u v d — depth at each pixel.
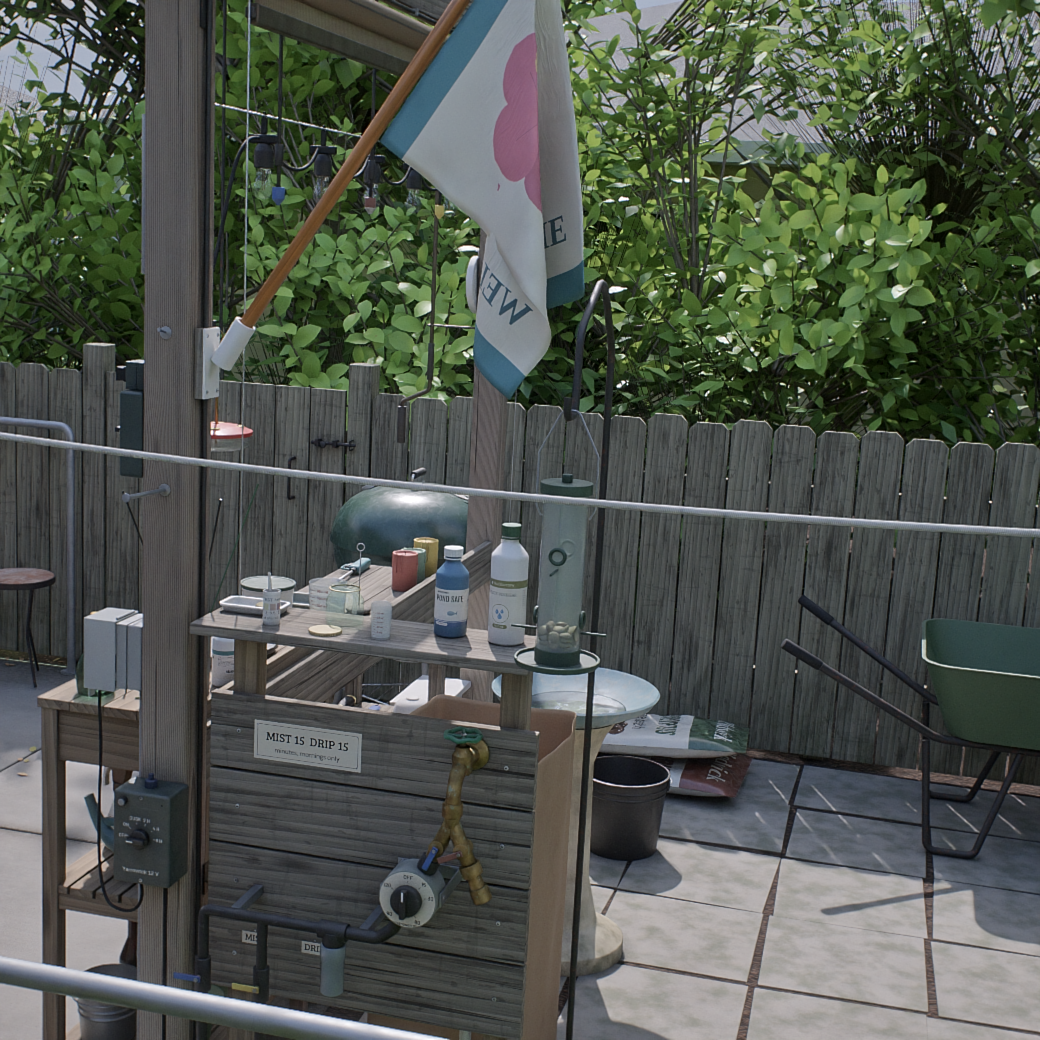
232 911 2.589
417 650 2.452
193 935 2.781
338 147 7.653
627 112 7.246
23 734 5.260
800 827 4.768
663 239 8.796
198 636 2.680
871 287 6.904
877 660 5.049
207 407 2.601
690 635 5.410
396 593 3.979
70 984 1.285
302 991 2.709
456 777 2.449
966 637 5.011
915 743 5.267
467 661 2.431
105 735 2.870
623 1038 3.448
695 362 7.500
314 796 2.638
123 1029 3.052
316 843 2.652
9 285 7.690
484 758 2.535
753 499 5.272
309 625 2.572
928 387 7.815
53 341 8.141
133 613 2.732
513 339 2.414
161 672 2.659
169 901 2.732
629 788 4.366
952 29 9.121
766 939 3.981
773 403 7.228
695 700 5.445
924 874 4.457
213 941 2.739
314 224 2.486
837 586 5.246
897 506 5.150
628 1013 3.561
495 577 2.489
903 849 4.636
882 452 5.132
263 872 2.689
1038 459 5.006
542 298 2.347
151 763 2.695
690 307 7.222
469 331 6.883
